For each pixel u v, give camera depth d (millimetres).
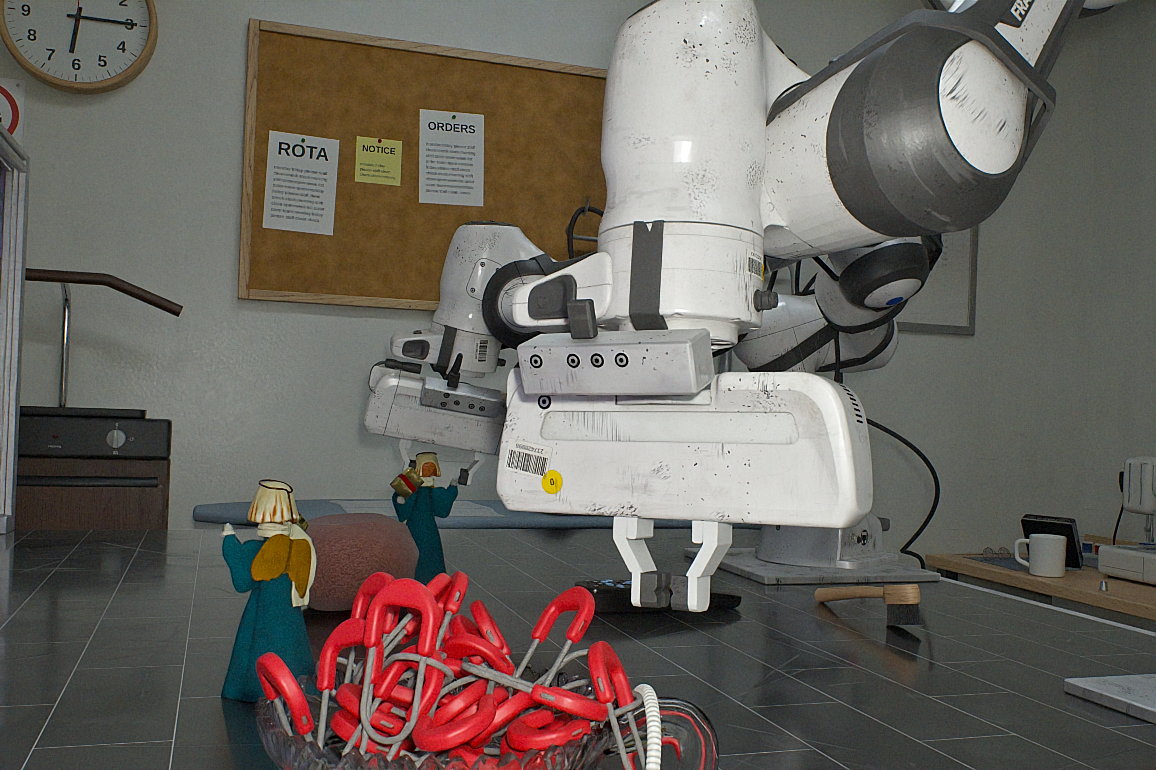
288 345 2403
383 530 1144
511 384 624
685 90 549
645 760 493
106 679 864
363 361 2456
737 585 1438
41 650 950
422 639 463
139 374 2304
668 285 542
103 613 1113
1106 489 3043
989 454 3012
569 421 592
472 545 1734
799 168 570
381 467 2470
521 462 600
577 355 510
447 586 546
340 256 2422
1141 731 826
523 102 2558
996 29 548
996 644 1124
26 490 2126
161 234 2318
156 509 2203
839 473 516
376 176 2447
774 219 596
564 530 1983
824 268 1343
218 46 2354
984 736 798
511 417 606
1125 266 3010
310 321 2418
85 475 2199
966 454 2987
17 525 2121
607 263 561
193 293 2339
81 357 2268
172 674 887
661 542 1861
